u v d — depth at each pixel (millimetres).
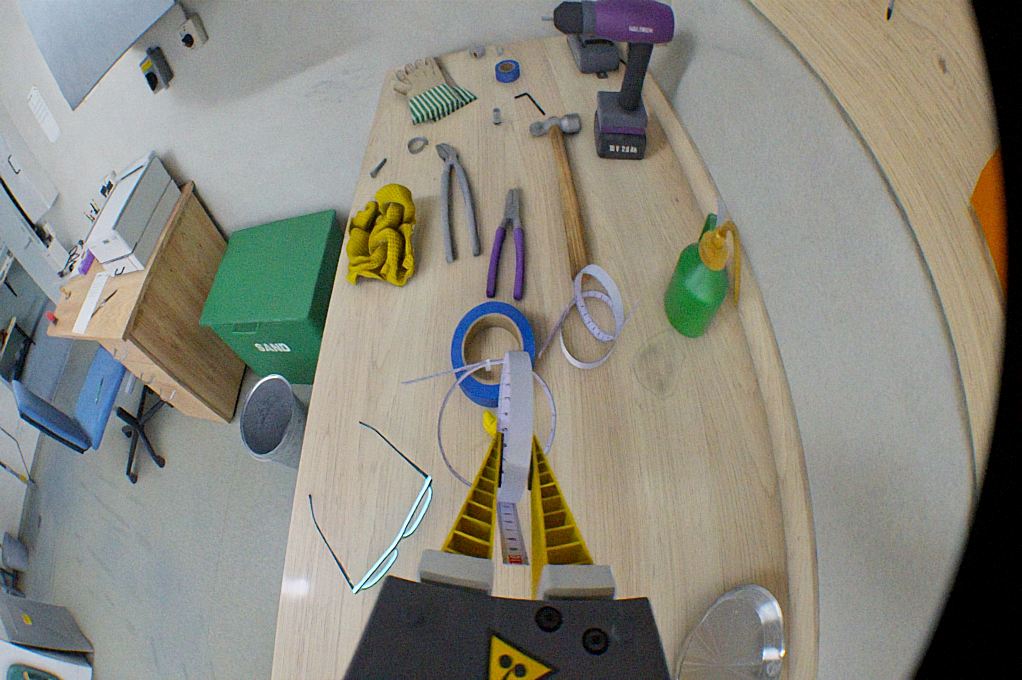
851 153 147
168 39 952
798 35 177
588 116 654
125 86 1059
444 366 473
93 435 1161
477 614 79
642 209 508
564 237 524
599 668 57
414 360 489
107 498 1475
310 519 405
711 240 320
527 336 434
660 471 322
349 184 1373
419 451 422
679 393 357
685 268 357
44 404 1051
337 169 1327
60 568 1215
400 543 368
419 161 710
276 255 1346
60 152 1274
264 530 1257
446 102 754
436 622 77
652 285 440
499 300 501
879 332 117
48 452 1816
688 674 188
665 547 279
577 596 85
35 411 859
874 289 126
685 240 456
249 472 1413
